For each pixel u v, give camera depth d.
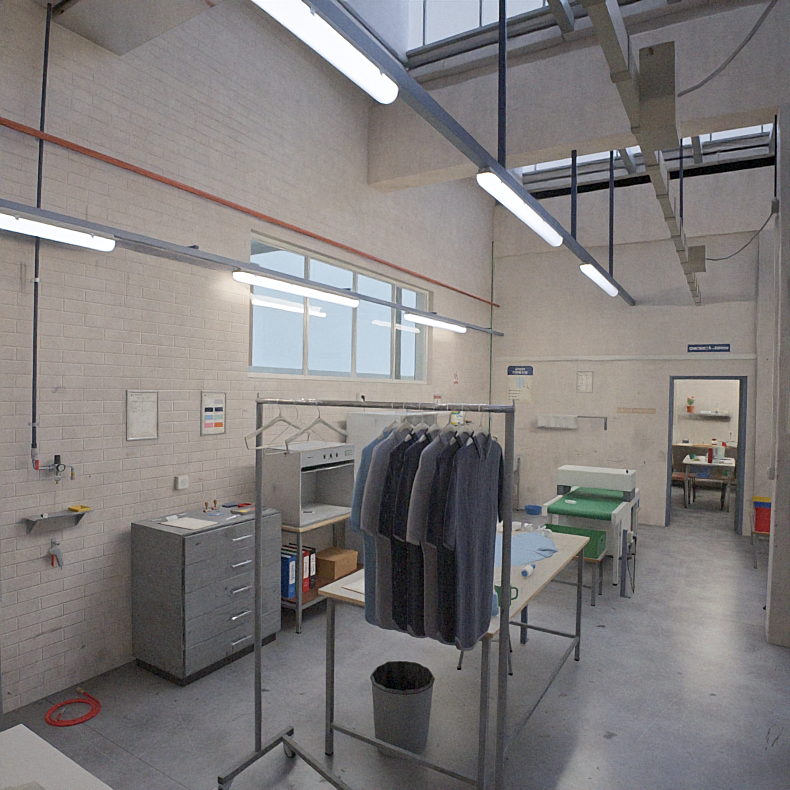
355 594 2.648
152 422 3.728
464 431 1.991
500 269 8.928
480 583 1.990
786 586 3.921
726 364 7.275
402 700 2.672
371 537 2.021
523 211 3.615
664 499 7.678
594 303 8.169
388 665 2.962
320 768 2.429
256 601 2.516
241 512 3.803
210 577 3.438
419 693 2.692
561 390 8.429
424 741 2.758
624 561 4.954
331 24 1.844
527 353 8.703
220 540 3.503
